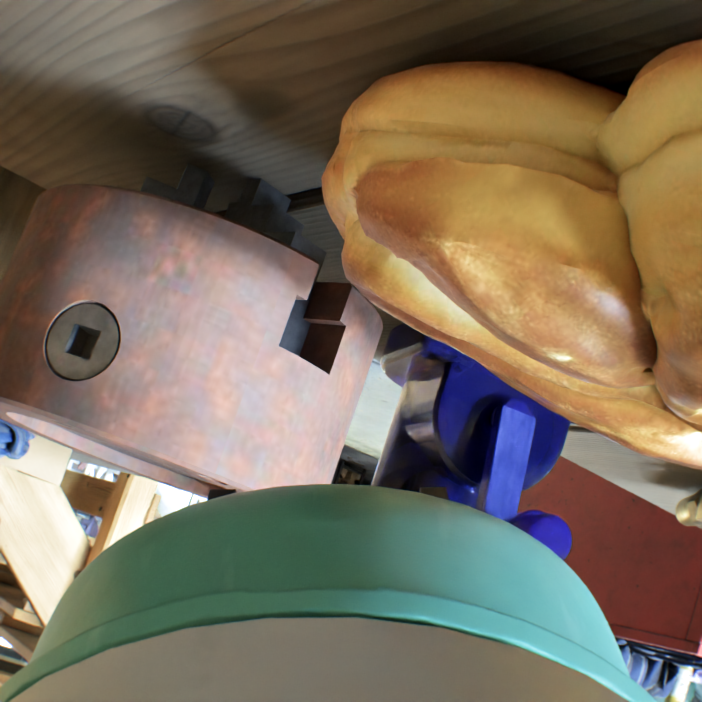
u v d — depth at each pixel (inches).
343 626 2.93
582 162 6.47
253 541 4.47
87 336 9.31
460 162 6.38
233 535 4.56
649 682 78.80
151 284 9.02
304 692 2.63
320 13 7.26
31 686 3.06
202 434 8.91
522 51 6.89
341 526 4.57
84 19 8.44
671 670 78.71
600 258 6.27
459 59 7.27
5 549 134.77
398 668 2.76
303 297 9.48
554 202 6.20
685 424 7.87
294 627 2.93
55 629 4.50
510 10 6.46
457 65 6.59
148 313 8.95
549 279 6.24
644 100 5.76
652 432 8.06
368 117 7.09
